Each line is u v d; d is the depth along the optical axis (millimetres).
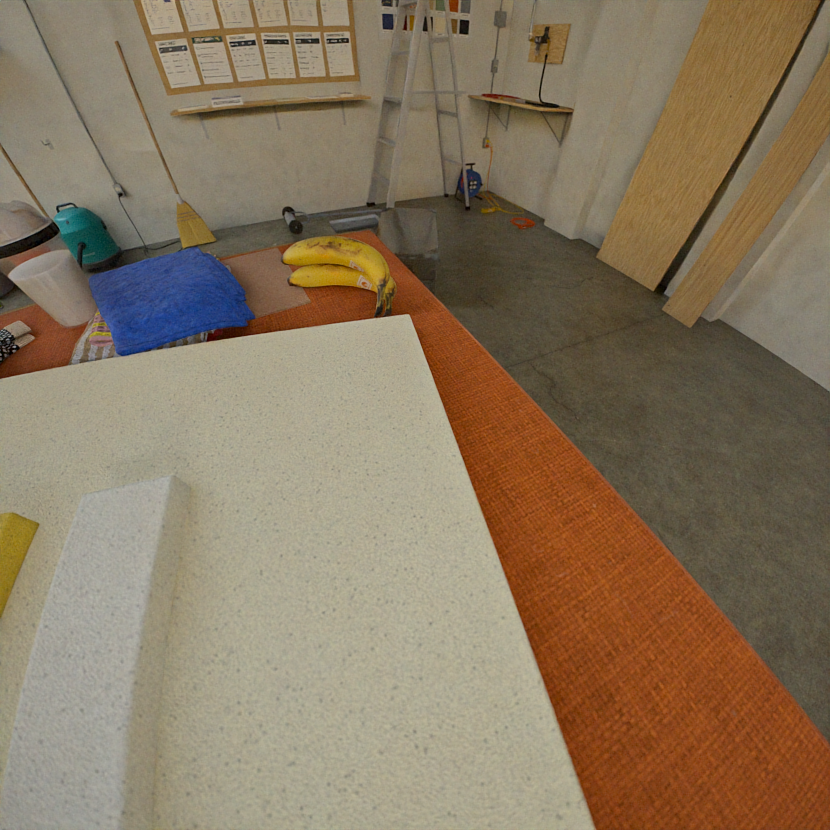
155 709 150
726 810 151
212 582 197
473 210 3257
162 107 2093
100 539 188
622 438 1401
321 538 218
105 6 1577
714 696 188
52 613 159
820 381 1677
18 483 233
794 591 987
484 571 207
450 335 427
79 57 1690
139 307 368
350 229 2818
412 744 151
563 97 2480
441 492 242
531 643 210
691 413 1509
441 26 2432
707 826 147
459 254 2550
